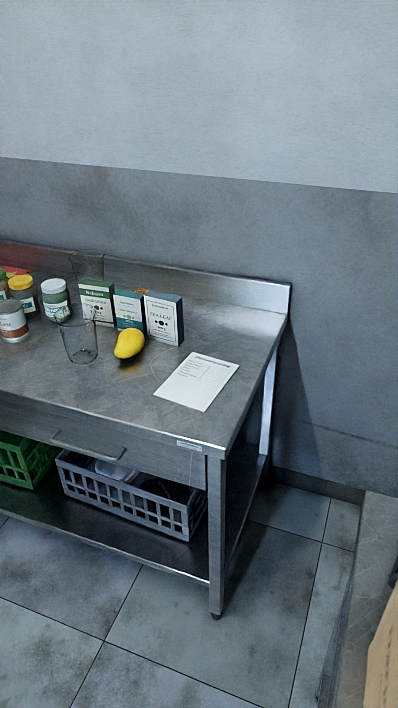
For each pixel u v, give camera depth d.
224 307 1.610
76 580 1.754
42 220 1.745
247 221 1.470
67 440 1.343
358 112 1.206
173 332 1.409
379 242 1.365
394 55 1.117
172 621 1.632
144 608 1.669
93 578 1.759
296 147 1.303
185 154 1.423
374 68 1.144
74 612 1.662
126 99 1.394
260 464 1.886
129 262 1.676
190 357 1.384
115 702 1.447
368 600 0.774
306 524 1.921
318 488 2.013
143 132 1.430
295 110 1.254
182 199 1.505
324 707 1.256
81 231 1.711
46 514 1.722
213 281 1.598
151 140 1.435
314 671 1.504
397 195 1.280
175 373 1.326
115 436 1.254
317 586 1.719
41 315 1.592
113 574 1.770
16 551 1.851
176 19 1.234
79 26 1.327
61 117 1.496
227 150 1.373
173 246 1.611
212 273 1.589
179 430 1.156
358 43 1.128
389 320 1.486
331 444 1.854
